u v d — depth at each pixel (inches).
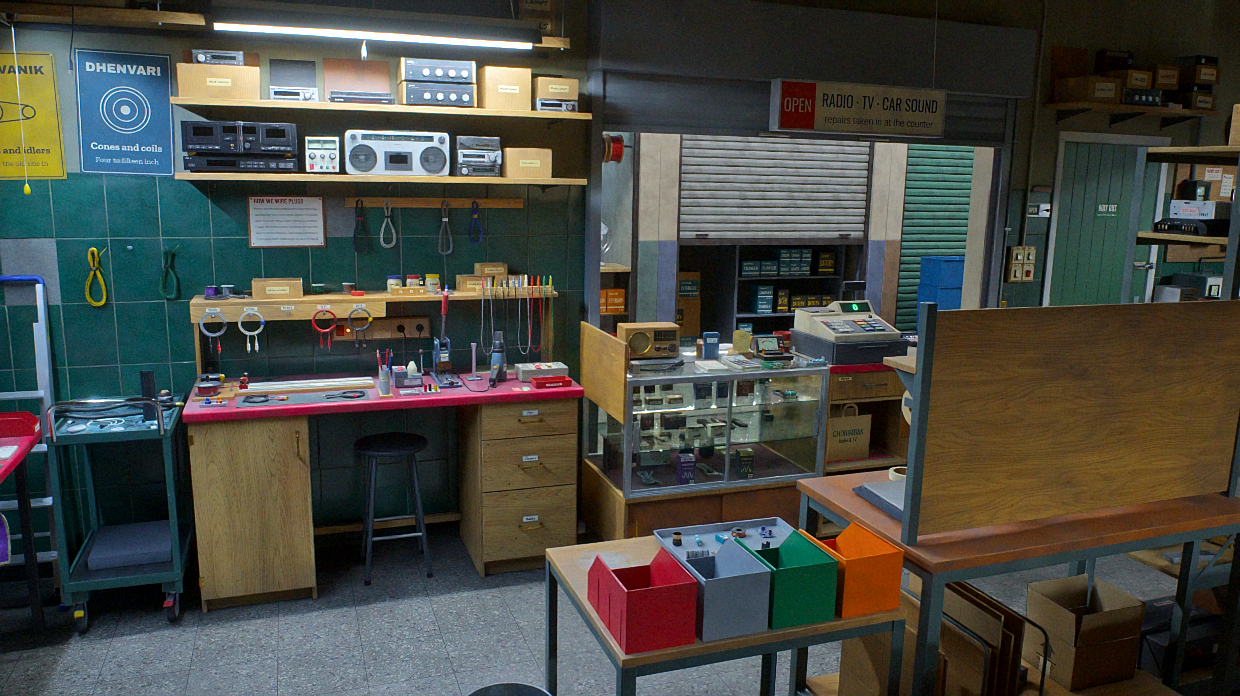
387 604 149.25
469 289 165.85
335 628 140.93
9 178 142.43
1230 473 106.47
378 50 157.91
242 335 159.00
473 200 167.80
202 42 148.36
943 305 345.38
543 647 136.83
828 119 170.31
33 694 120.60
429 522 173.73
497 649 135.94
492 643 137.65
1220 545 127.16
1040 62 205.50
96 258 148.09
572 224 175.77
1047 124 210.33
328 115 157.12
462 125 165.21
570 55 169.53
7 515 151.35
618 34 163.92
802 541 90.38
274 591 146.99
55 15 128.52
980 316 89.25
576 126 172.44
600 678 128.69
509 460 156.73
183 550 148.79
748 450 168.75
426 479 175.29
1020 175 210.35
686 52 168.94
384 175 157.82
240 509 142.75
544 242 174.54
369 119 159.55
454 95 152.97
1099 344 95.42
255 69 142.46
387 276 165.67
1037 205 213.47
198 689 123.20
